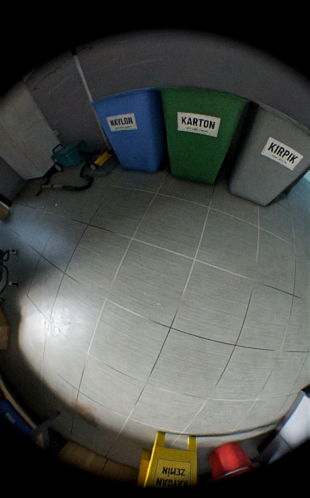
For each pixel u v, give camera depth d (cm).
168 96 26.5
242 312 50.7
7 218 90.2
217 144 44.0
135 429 30.0
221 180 75.6
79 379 41.5
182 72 23.3
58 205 78.9
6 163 60.8
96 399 37.5
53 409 28.6
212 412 33.5
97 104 30.7
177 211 68.2
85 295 56.7
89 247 64.6
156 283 57.2
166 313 53.0
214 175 64.7
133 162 73.5
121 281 58.2
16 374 33.8
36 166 75.7
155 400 38.7
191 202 69.8
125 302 55.2
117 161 85.3
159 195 72.5
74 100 39.0
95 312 54.0
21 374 35.3
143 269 59.4
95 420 30.7
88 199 76.5
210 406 35.3
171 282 57.0
